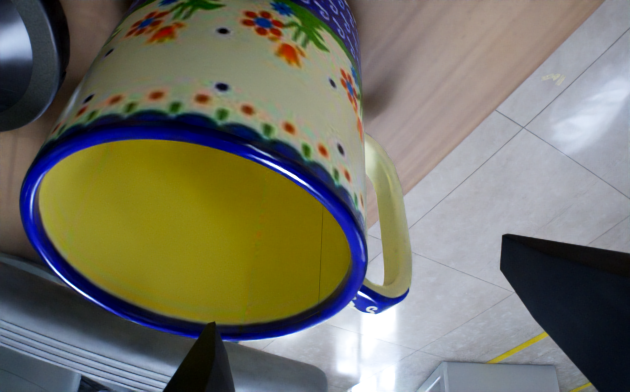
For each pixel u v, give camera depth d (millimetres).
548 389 2304
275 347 2310
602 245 1643
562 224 1567
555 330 98
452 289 1874
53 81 173
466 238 1641
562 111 1235
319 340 2231
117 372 180
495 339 2179
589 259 86
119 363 171
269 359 194
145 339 172
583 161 1358
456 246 1675
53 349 169
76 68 182
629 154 1325
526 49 167
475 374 2325
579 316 90
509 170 1403
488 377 2320
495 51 169
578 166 1374
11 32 155
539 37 163
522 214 1540
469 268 1767
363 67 178
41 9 151
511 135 1307
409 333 2149
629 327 77
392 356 2331
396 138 202
